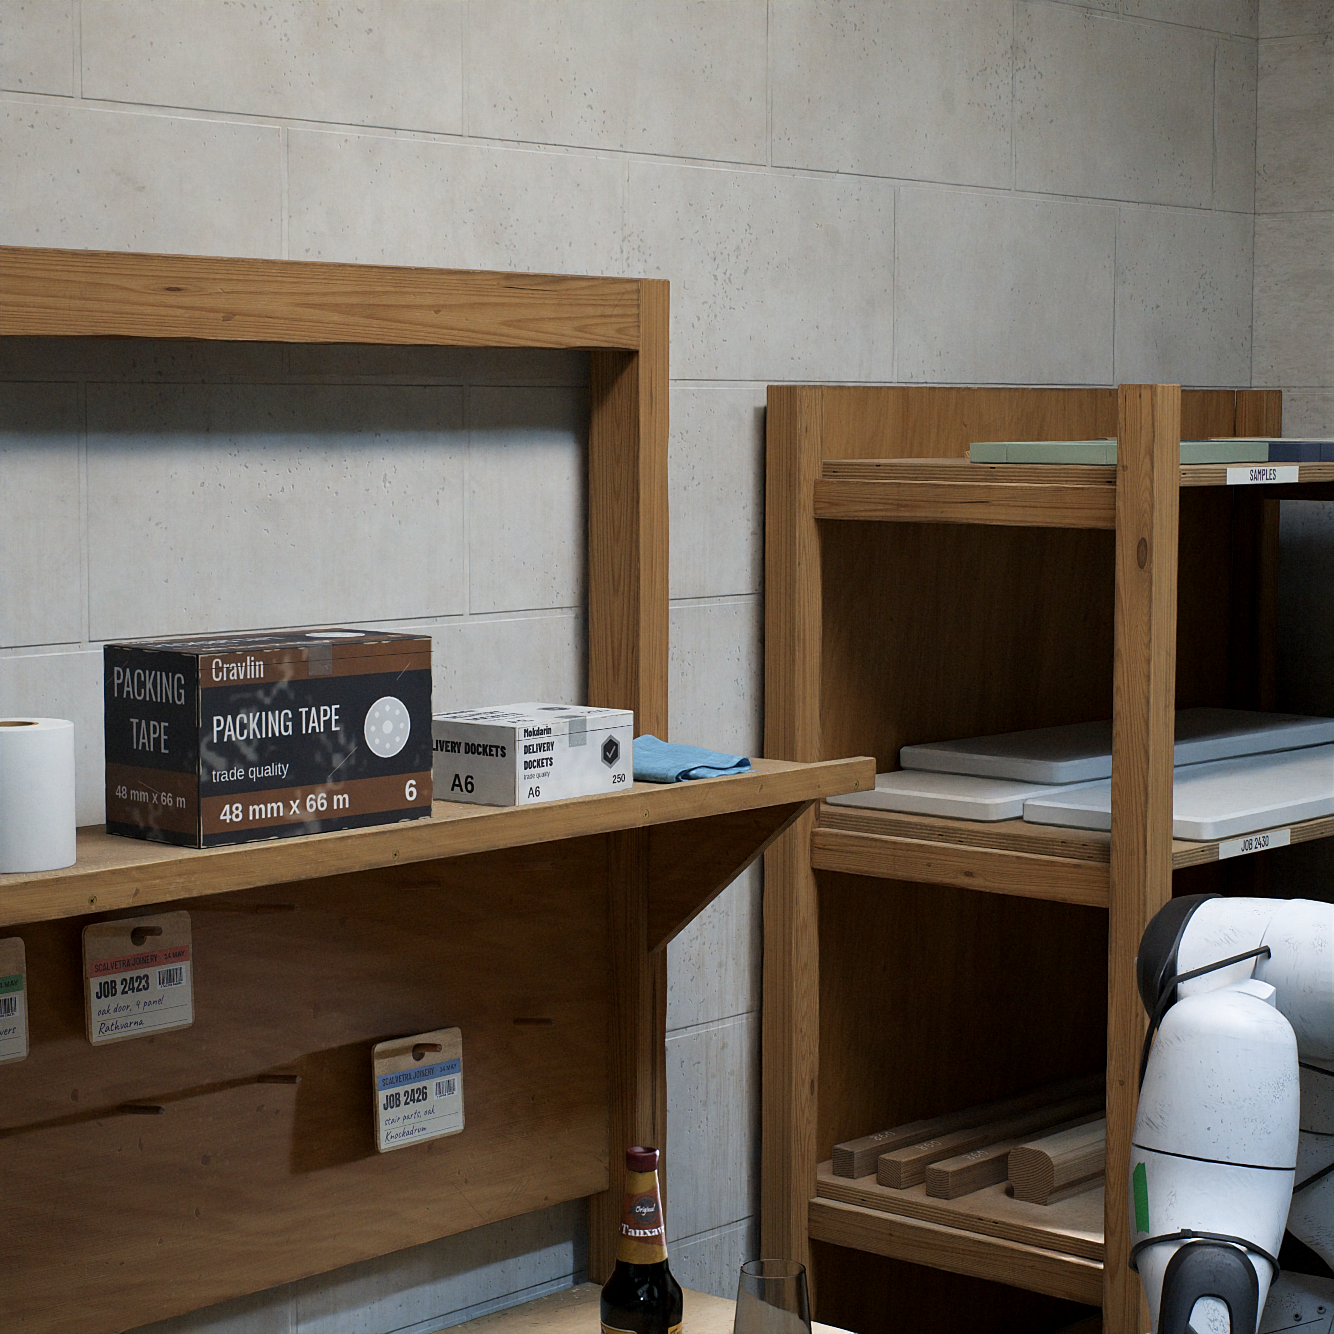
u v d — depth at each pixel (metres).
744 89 3.070
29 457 2.419
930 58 3.309
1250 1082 1.954
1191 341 3.761
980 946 3.451
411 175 2.722
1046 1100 3.442
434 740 2.531
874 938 3.294
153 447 2.515
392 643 2.378
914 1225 3.066
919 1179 3.153
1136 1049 2.842
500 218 2.812
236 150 2.564
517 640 2.865
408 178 2.719
